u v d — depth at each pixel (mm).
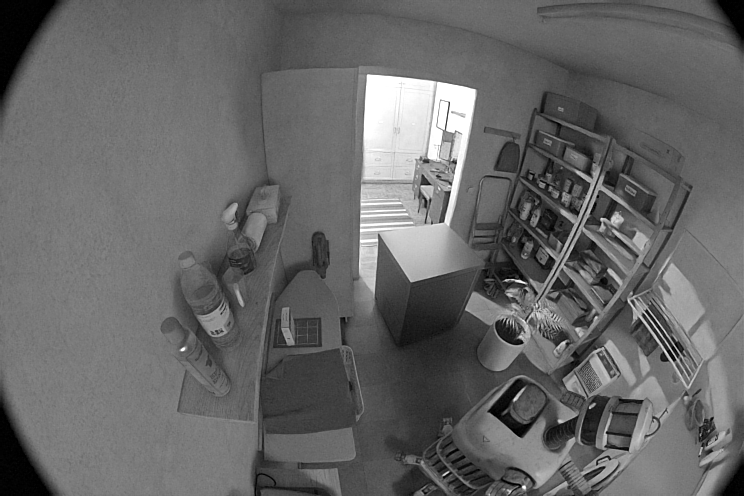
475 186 2360
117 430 169
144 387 282
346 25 1328
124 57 183
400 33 1424
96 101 160
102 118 188
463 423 712
